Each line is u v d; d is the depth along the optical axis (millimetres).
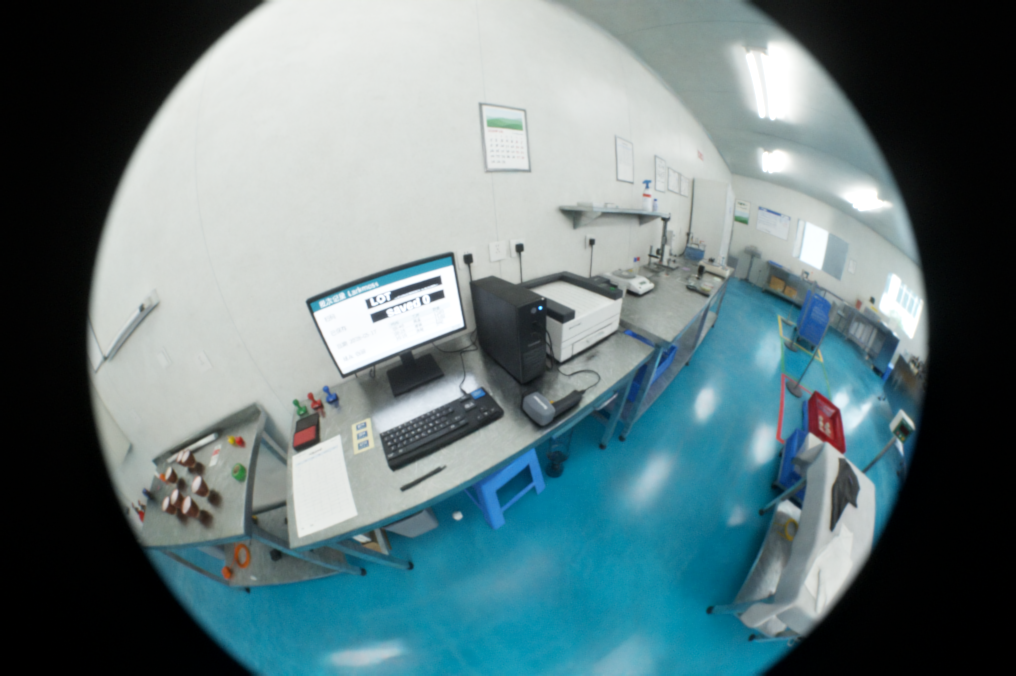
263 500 698
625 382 915
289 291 584
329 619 352
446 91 531
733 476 869
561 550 813
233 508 244
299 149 384
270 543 297
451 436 590
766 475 755
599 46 591
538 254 1135
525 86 644
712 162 2087
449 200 783
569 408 662
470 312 1068
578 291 970
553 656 345
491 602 610
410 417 669
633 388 1281
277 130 290
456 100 571
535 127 785
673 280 1407
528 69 591
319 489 432
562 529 907
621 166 1155
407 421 636
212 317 393
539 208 1013
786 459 654
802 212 1836
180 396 307
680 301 1111
